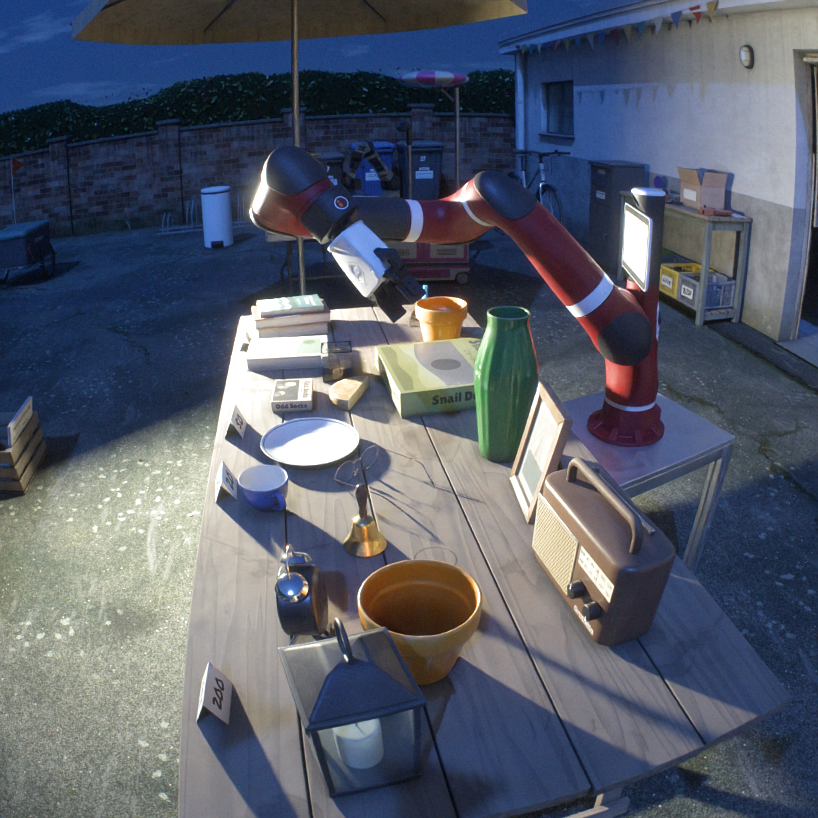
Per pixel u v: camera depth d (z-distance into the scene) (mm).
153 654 1453
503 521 993
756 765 938
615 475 1308
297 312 1861
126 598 1672
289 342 1727
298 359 1634
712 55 4019
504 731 573
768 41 3319
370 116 8883
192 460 2551
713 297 4395
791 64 3150
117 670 1360
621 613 661
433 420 1353
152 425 2846
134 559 1872
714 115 4176
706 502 1482
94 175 8364
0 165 7931
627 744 524
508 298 4802
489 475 1134
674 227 5014
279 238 3541
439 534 966
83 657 1378
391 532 973
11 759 915
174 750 1120
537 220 1161
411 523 996
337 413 1390
